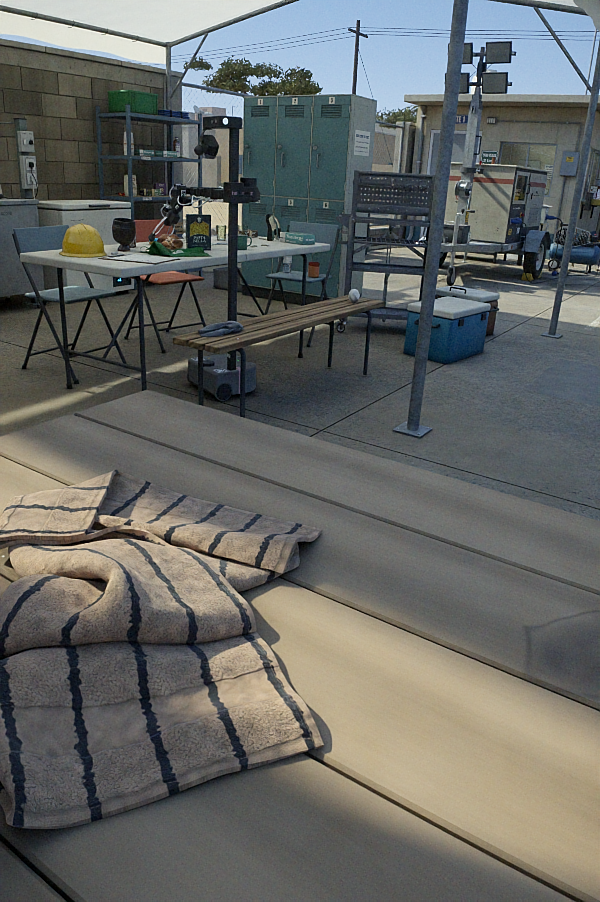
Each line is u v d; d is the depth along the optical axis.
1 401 3.364
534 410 3.621
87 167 6.406
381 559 0.572
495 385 4.031
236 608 0.464
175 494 0.656
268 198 5.993
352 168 5.533
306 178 5.713
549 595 0.531
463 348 4.542
